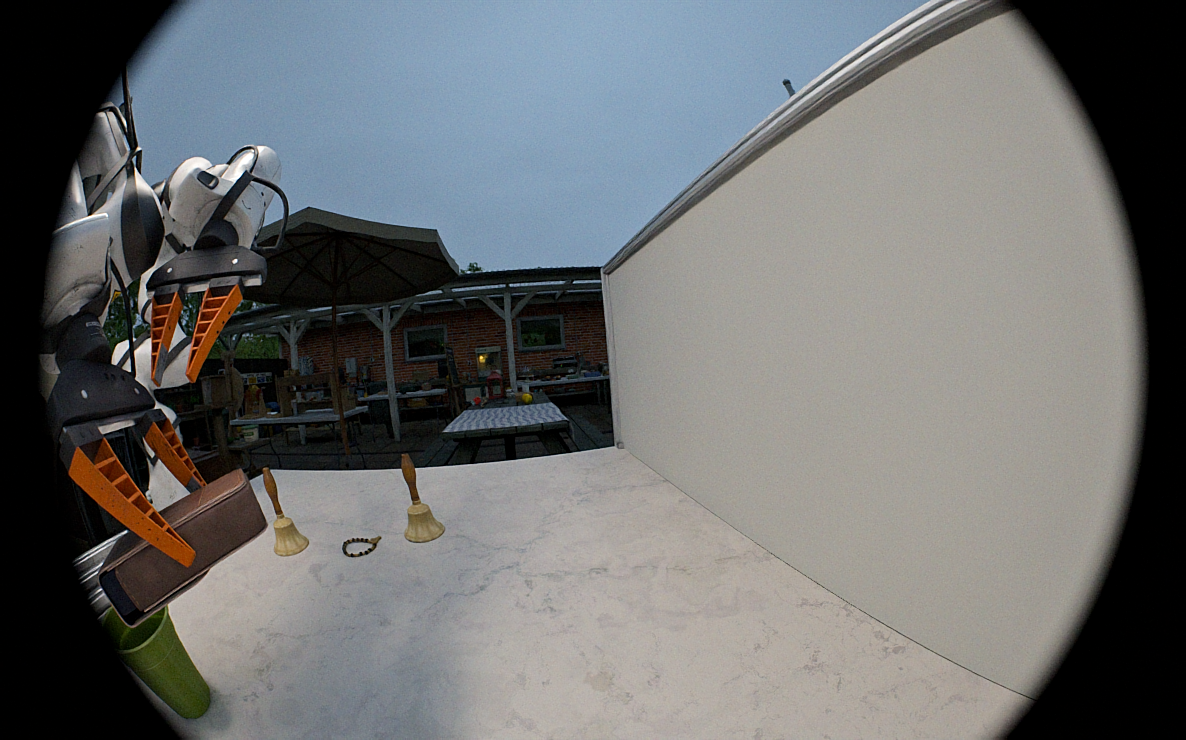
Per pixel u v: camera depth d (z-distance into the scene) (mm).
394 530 489
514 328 7051
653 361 734
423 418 6506
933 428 162
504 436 1884
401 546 438
